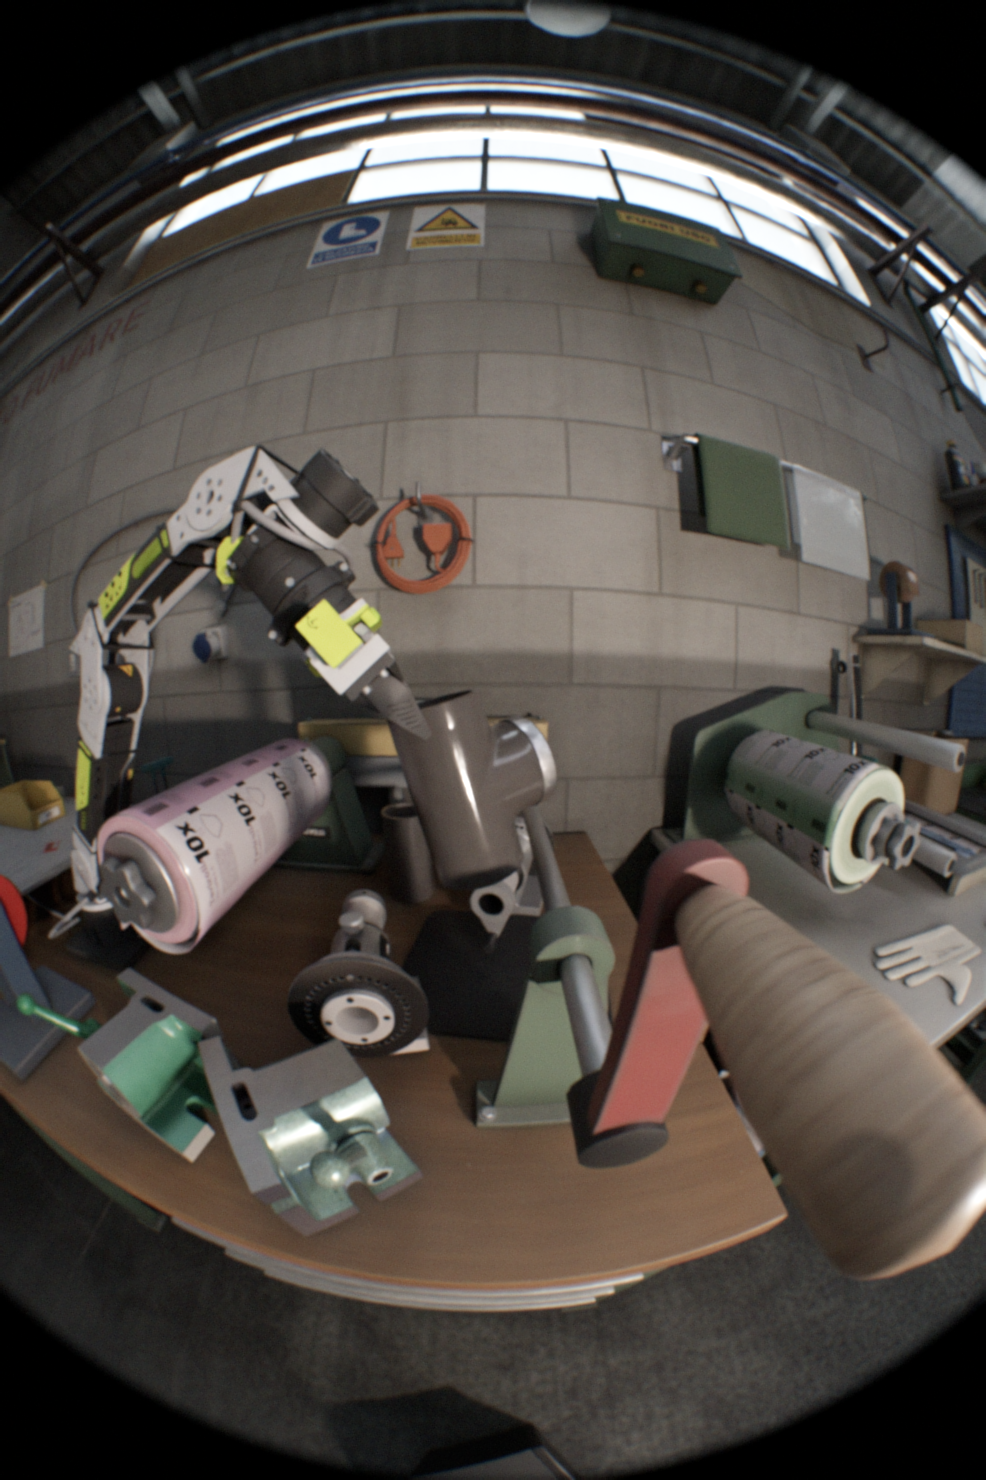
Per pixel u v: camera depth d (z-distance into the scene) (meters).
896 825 0.365
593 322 0.673
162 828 0.274
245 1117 0.166
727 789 0.703
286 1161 0.154
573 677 0.846
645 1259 0.119
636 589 0.813
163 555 0.249
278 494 0.227
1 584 0.712
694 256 0.479
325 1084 0.203
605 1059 0.109
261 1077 0.196
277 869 0.692
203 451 0.710
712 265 0.484
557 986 0.230
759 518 0.681
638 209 0.438
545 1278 0.115
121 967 0.345
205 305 0.586
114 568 0.753
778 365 0.680
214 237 0.540
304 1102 0.185
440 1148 0.231
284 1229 0.130
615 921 0.565
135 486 0.710
